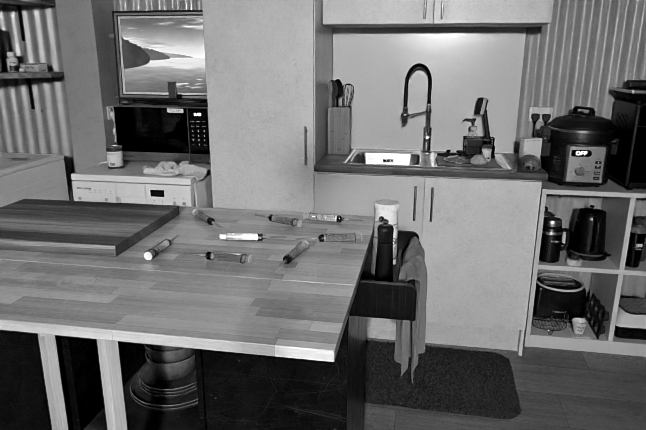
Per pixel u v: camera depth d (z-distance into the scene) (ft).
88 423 5.053
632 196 8.148
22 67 10.034
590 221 8.752
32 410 4.977
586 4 8.743
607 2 8.658
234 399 4.594
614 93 8.974
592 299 9.385
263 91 8.310
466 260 8.462
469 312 8.679
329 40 9.204
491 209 8.186
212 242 4.821
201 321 3.376
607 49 8.833
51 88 10.736
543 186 8.525
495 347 8.988
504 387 7.880
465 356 8.714
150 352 5.255
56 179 10.072
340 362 4.326
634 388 7.934
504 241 8.280
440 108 9.472
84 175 8.571
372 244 5.393
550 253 8.694
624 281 9.809
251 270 4.194
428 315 8.814
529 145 8.385
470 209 8.241
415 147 9.725
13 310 3.512
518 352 8.802
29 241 4.548
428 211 8.360
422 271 4.749
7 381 4.937
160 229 5.177
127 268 4.229
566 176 8.334
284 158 8.533
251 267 4.254
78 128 10.089
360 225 5.321
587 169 8.250
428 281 8.660
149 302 3.636
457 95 9.367
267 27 8.046
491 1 7.972
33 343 4.771
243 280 4.006
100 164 9.343
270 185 8.692
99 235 4.681
